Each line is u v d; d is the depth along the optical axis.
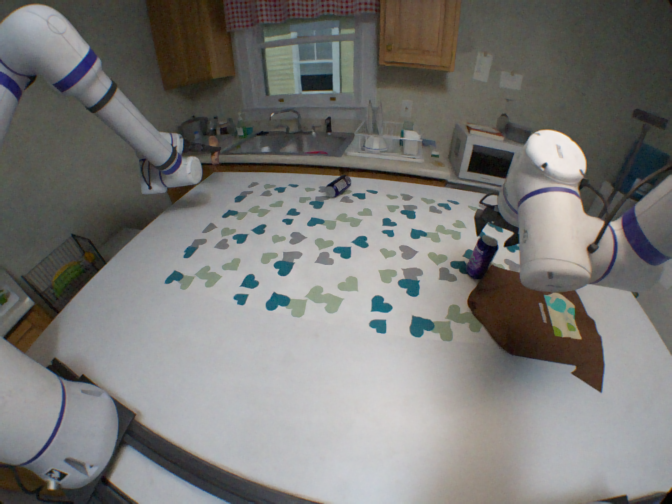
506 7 0.894
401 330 0.512
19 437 0.135
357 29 1.304
